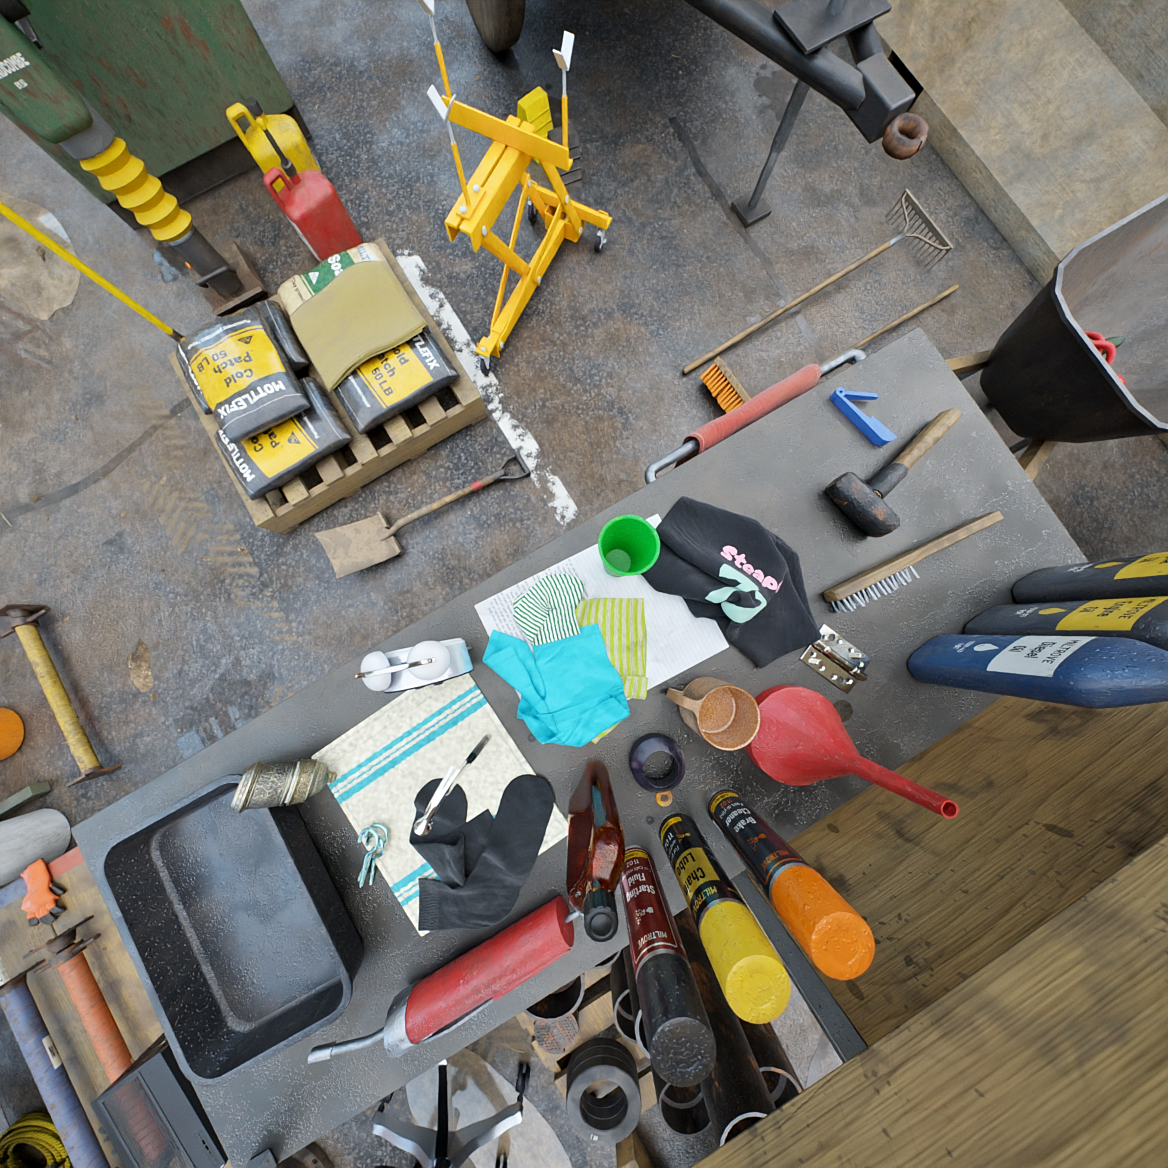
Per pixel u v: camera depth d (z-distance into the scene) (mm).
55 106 871
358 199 1464
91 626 1325
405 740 448
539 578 468
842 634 462
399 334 1167
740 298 1426
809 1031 1210
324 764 432
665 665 459
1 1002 965
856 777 448
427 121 1494
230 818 440
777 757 405
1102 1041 192
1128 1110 171
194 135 1311
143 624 1324
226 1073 376
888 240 1357
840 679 457
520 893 437
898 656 459
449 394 1394
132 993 1035
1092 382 782
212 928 429
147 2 1060
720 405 1334
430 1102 1193
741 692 401
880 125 981
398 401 1188
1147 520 1351
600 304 1424
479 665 459
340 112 1499
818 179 1469
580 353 1407
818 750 365
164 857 436
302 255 1444
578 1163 1178
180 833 438
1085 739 473
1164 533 1347
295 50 1525
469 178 1471
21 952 1044
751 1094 563
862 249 1443
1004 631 413
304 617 1326
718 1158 230
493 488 1364
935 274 1434
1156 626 303
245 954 427
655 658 459
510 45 1461
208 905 432
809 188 1466
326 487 1254
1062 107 1230
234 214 1460
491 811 442
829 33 957
